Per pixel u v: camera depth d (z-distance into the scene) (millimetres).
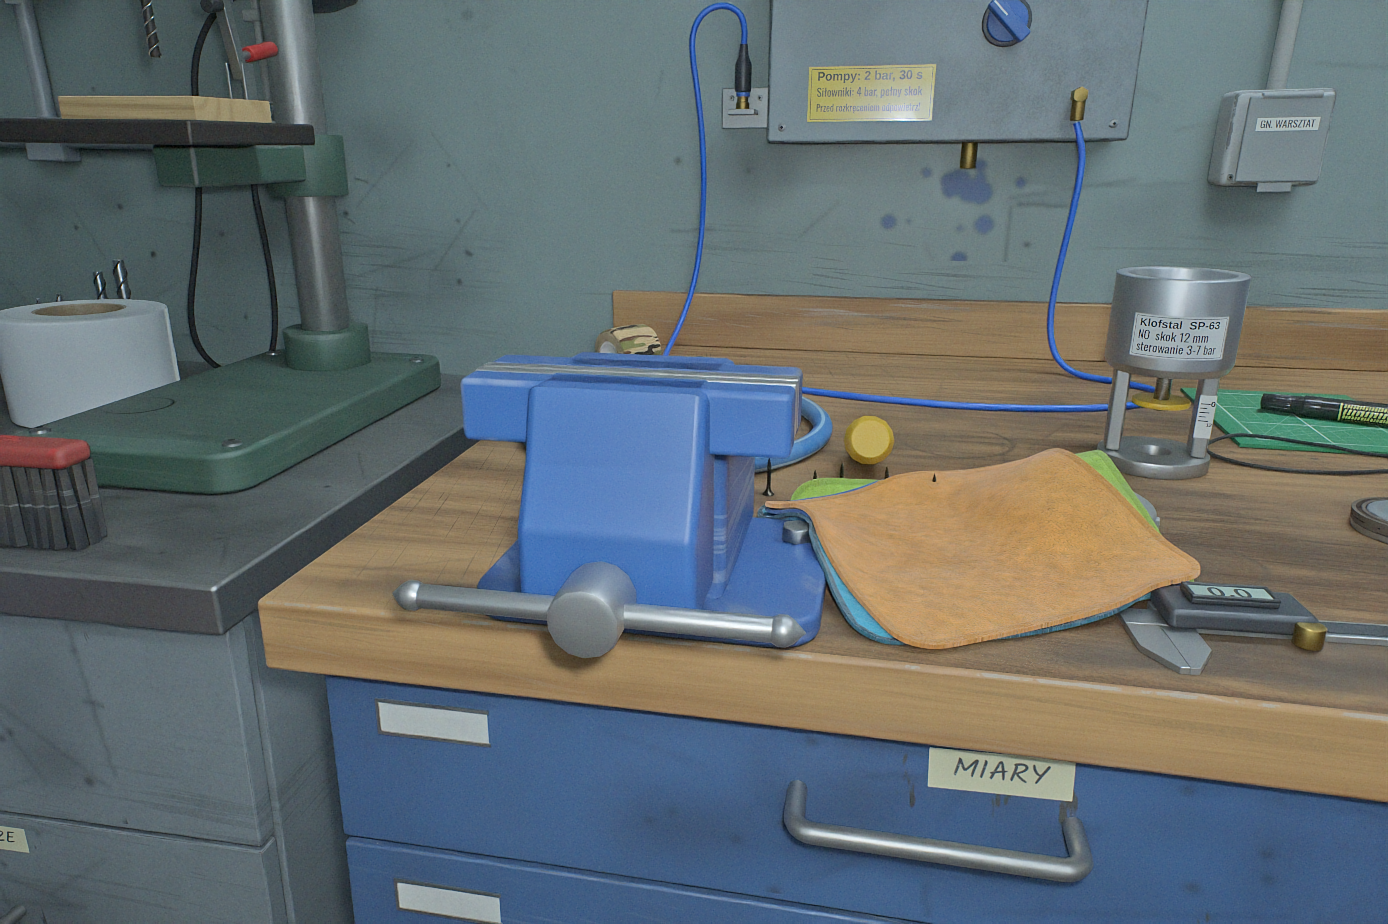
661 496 386
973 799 471
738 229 1073
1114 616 474
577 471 394
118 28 1150
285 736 730
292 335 1045
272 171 940
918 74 933
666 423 387
